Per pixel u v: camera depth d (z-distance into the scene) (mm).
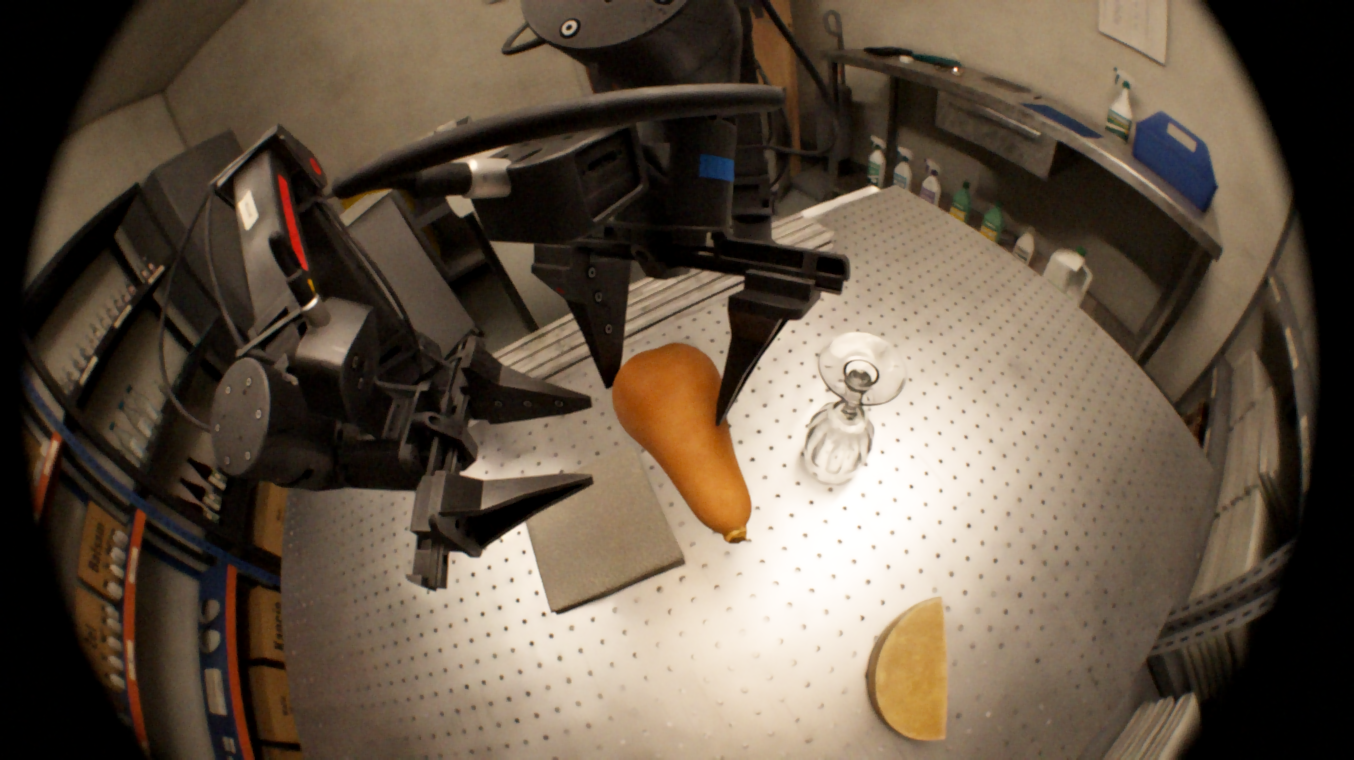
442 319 1620
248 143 1172
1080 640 177
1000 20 759
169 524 442
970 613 252
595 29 82
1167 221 522
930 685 206
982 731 170
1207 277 394
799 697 252
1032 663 191
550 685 293
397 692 285
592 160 98
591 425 483
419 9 1291
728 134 151
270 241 92
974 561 281
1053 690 159
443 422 192
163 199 564
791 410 440
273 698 504
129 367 508
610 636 321
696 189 152
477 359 215
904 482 355
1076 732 109
